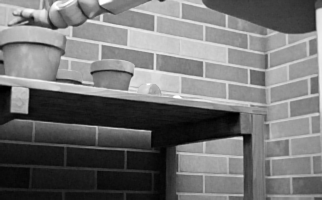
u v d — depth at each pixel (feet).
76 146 6.126
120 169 6.351
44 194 5.865
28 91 4.107
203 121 5.586
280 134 7.273
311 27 4.028
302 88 7.009
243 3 3.565
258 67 7.628
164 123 5.862
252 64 7.582
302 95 6.996
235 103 7.332
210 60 7.233
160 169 6.494
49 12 4.784
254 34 7.683
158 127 6.188
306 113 6.902
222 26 7.420
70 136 6.109
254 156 5.070
